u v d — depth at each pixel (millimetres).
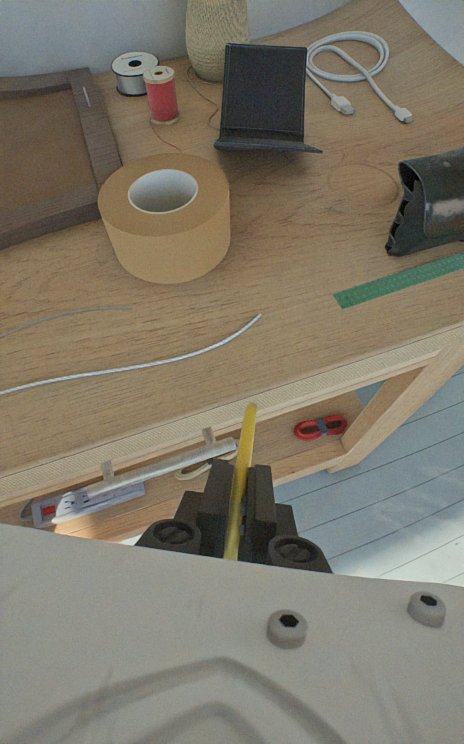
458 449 1036
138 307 296
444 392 1115
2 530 52
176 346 278
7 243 328
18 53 452
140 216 271
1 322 295
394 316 283
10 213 327
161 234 262
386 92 432
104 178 341
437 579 890
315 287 298
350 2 520
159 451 419
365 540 944
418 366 464
